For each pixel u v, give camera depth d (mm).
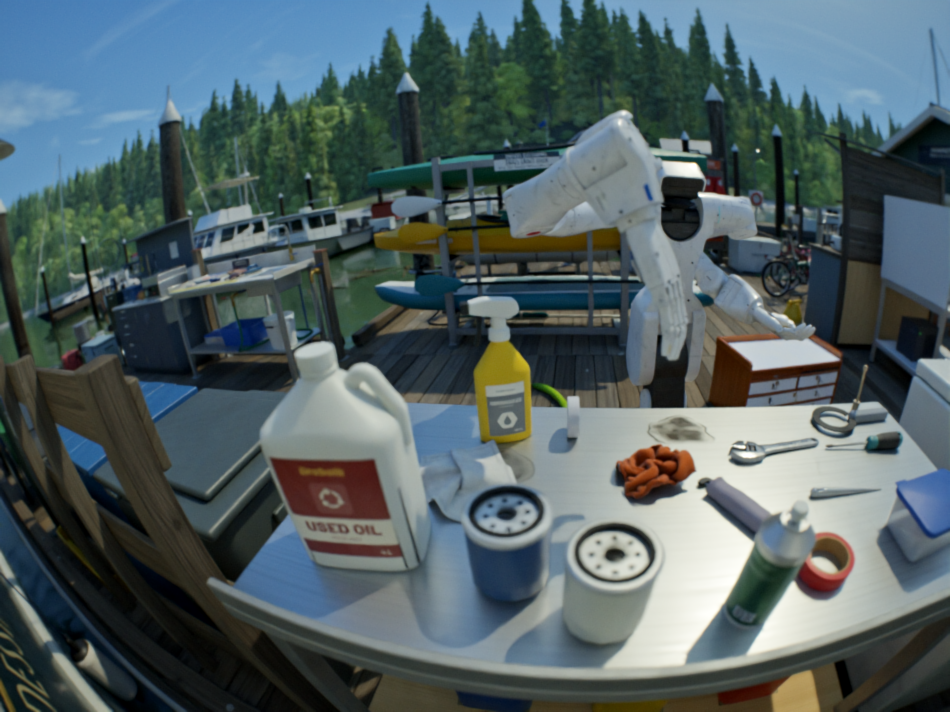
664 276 447
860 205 2307
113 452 367
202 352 3396
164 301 3299
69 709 278
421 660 323
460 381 3046
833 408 659
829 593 316
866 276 2544
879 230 2316
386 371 3324
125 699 741
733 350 2095
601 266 6624
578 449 697
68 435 849
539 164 2932
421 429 800
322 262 3283
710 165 5739
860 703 343
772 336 2261
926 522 268
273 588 440
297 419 406
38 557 1103
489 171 3086
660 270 445
